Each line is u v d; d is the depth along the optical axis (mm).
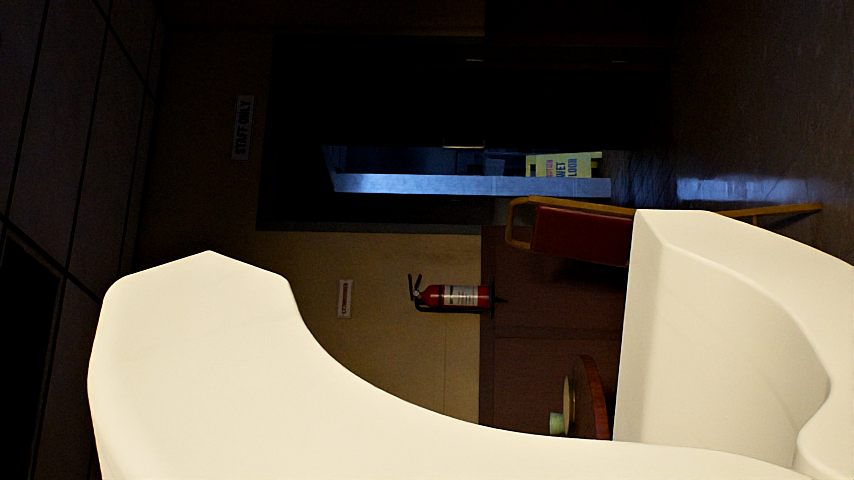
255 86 5490
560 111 6098
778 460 121
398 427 96
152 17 5377
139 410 101
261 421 98
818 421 97
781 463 120
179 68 5550
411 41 5541
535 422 4789
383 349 4950
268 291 130
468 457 92
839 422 97
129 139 5056
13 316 3827
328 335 4986
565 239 3335
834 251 2969
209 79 5518
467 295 4889
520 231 5127
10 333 3804
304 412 99
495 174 12002
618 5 5285
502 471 90
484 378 4870
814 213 3147
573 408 3012
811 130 3191
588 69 5622
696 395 142
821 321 114
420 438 95
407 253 5118
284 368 107
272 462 92
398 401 100
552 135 6406
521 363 4890
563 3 5287
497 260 5078
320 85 5909
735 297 129
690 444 145
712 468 91
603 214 3147
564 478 89
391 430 96
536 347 4914
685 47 5109
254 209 5238
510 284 5031
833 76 3007
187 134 5406
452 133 6433
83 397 4519
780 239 146
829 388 104
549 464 91
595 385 2670
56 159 4171
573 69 5626
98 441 107
